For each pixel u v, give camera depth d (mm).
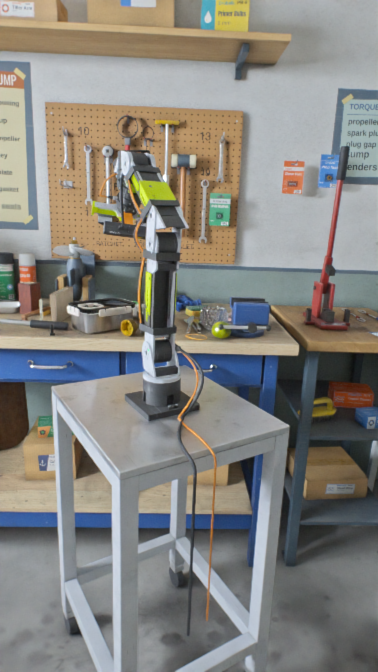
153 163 1119
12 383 1954
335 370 2166
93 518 1651
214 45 1632
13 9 1550
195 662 1126
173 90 1830
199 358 1491
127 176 1087
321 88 1844
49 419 1846
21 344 1403
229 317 1715
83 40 1631
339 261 2030
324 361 2152
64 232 1940
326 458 1948
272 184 1936
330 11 1773
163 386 1074
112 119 1830
